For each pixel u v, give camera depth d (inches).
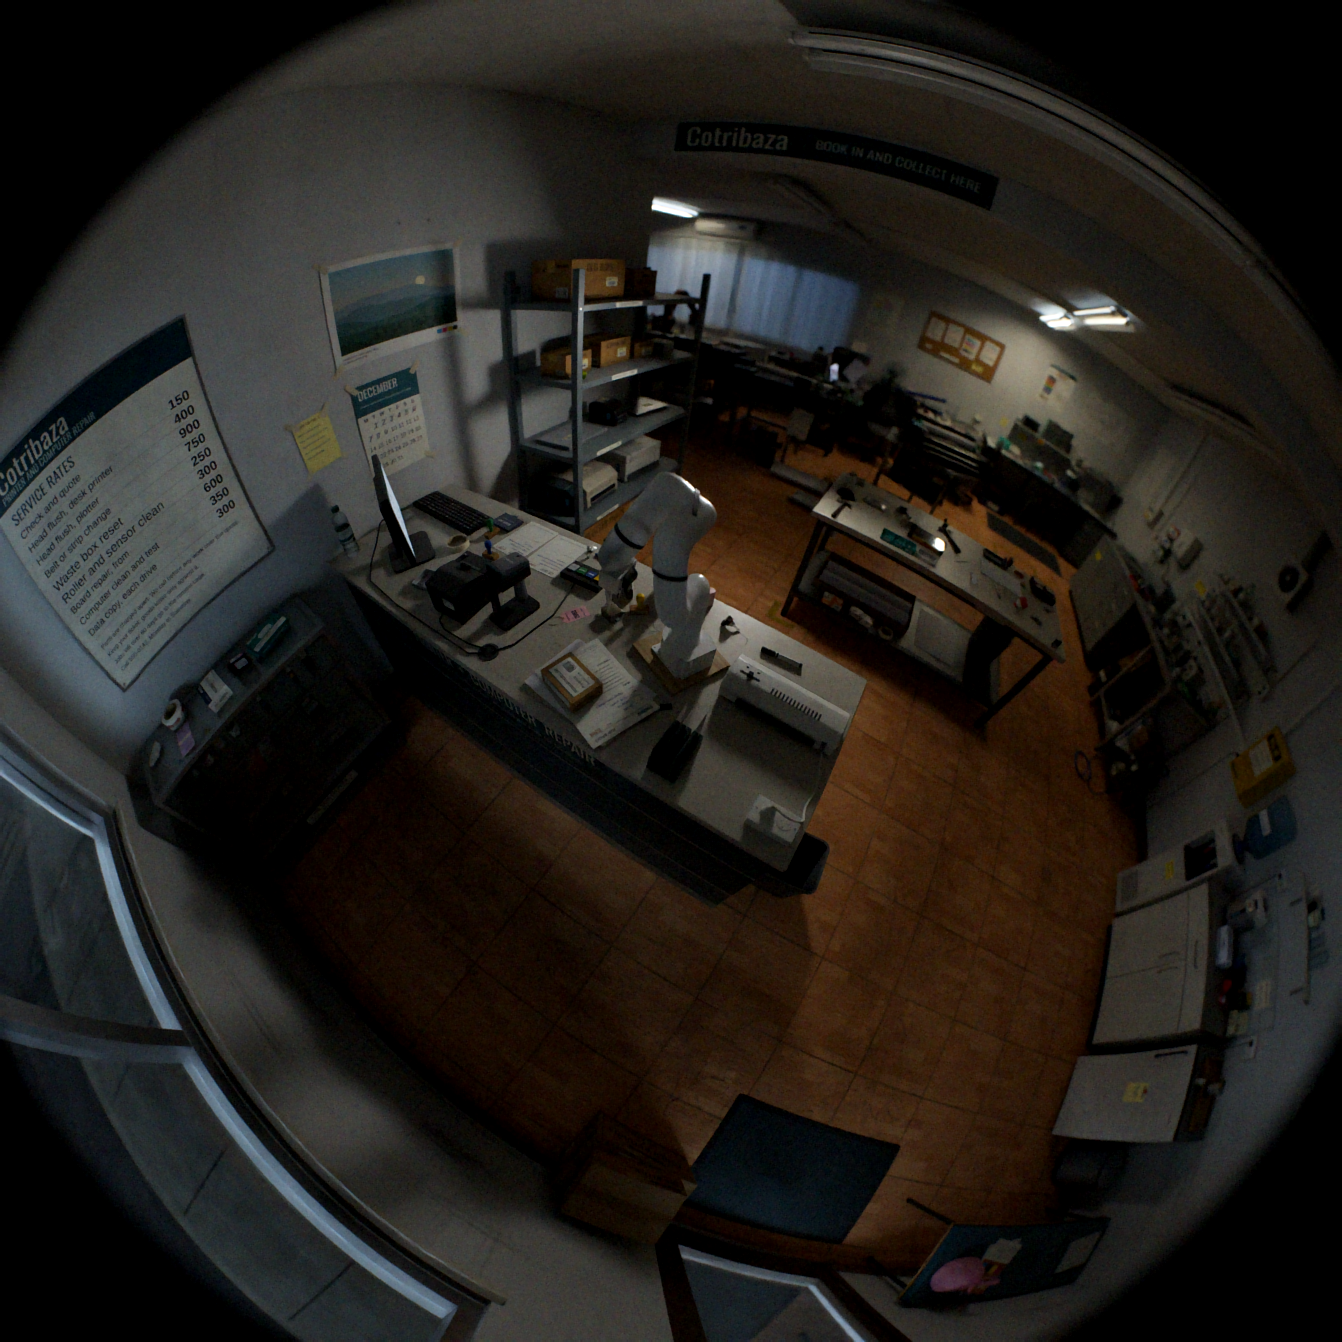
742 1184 39.97
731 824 39.10
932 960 62.71
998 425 164.18
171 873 30.56
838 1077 51.10
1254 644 47.35
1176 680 66.44
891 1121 45.65
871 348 174.88
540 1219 25.22
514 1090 46.72
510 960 58.52
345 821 66.37
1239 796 41.89
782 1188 39.30
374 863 63.30
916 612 102.47
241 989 27.85
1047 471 162.33
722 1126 46.23
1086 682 112.37
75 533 15.73
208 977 24.06
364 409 46.47
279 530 45.12
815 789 41.65
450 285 43.16
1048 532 174.91
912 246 99.22
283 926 49.83
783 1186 39.53
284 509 44.20
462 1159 29.75
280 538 45.91
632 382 96.02
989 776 86.38
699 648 45.93
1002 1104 44.38
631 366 71.04
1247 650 50.11
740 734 44.67
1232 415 30.87
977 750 90.26
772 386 135.75
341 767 63.99
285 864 56.95
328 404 40.99
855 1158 41.90
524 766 67.08
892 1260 26.70
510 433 75.06
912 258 123.94
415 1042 48.10
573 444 70.87
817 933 65.43
